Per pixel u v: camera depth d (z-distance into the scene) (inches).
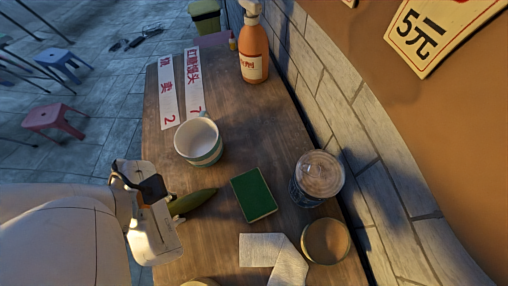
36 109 48.83
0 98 63.51
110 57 74.15
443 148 5.71
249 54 17.57
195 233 14.84
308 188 12.04
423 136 6.49
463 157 5.08
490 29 3.98
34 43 79.85
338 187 12.04
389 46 6.74
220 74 22.29
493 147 4.37
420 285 8.62
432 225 7.29
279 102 20.34
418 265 8.52
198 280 12.13
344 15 8.62
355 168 13.38
